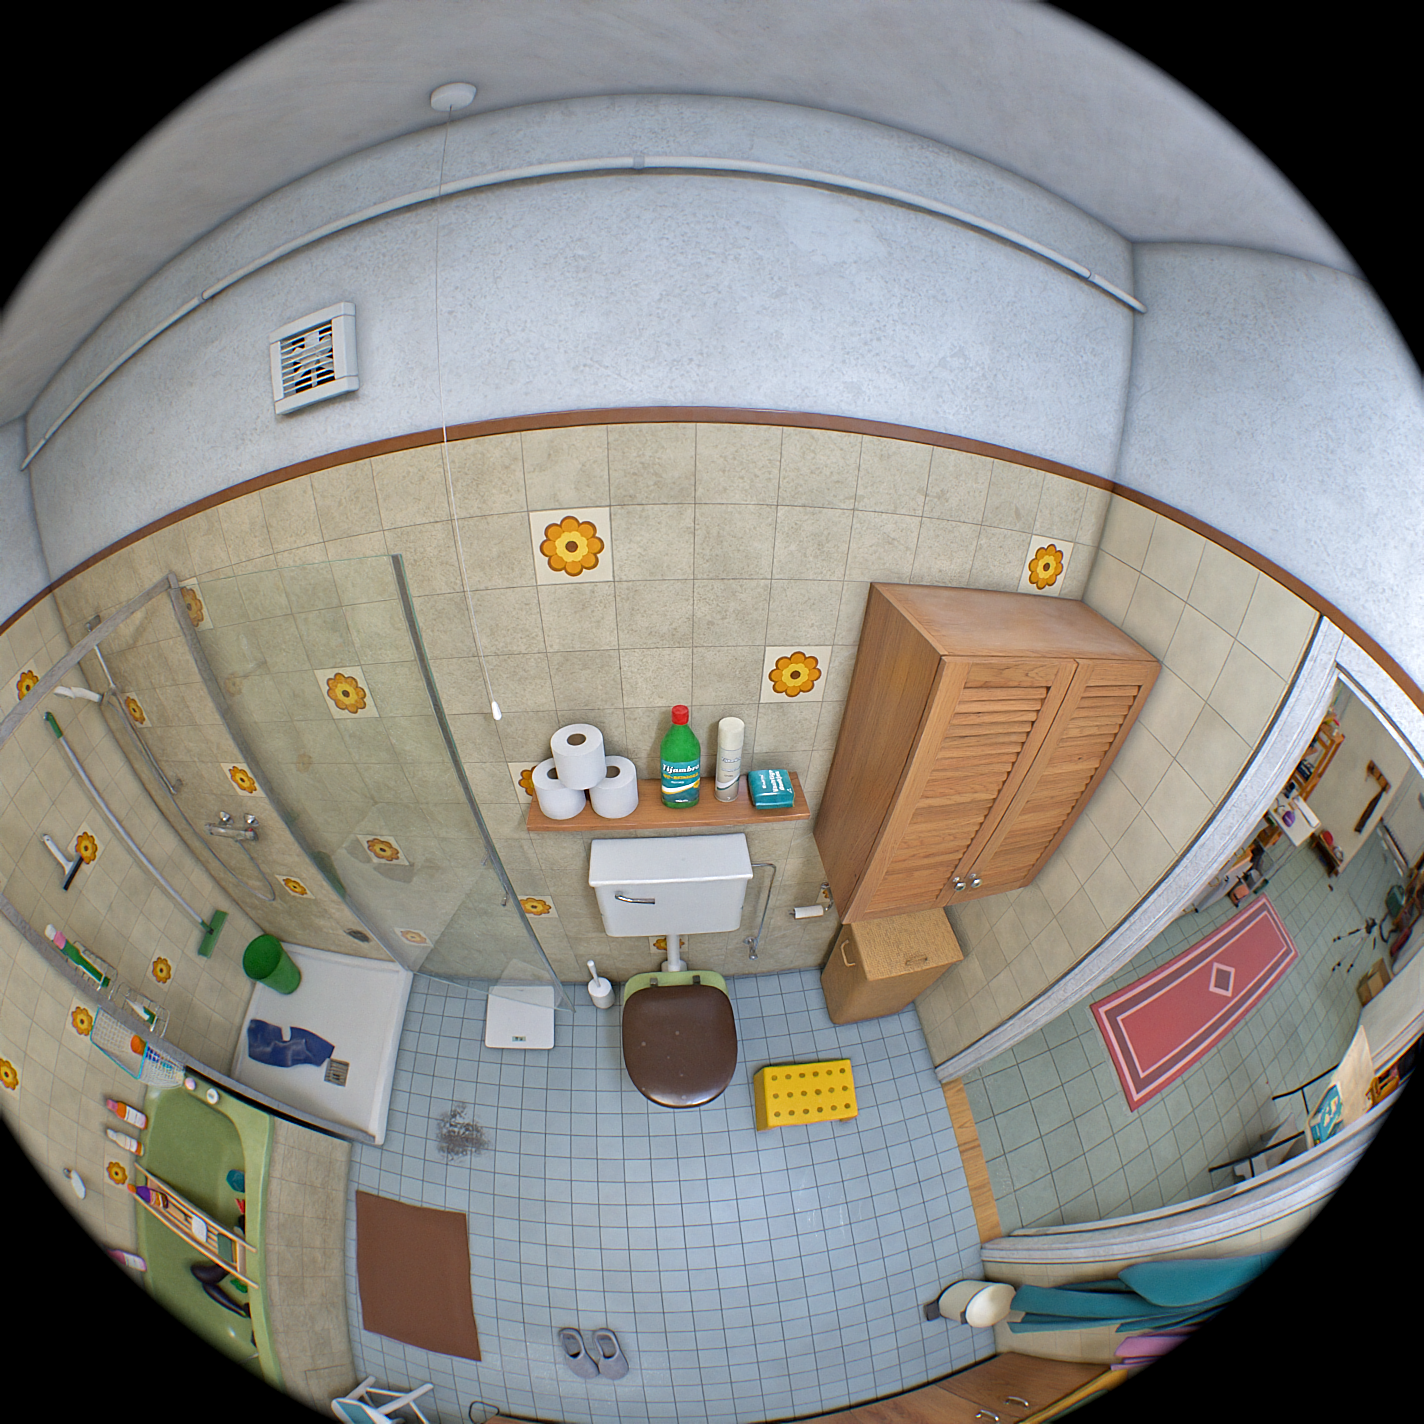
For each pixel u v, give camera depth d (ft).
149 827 3.673
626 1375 1.588
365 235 1.445
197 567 2.435
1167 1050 4.215
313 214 1.201
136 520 2.045
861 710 3.434
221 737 3.393
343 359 1.834
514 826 4.284
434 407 2.248
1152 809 2.562
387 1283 2.079
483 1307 2.212
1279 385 0.863
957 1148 4.099
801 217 1.726
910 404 2.445
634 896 4.228
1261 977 4.361
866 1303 2.416
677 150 1.421
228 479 2.161
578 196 1.577
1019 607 2.983
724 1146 4.519
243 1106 2.573
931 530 2.925
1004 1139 4.029
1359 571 0.721
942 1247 2.906
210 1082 3.219
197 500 2.140
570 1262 3.043
